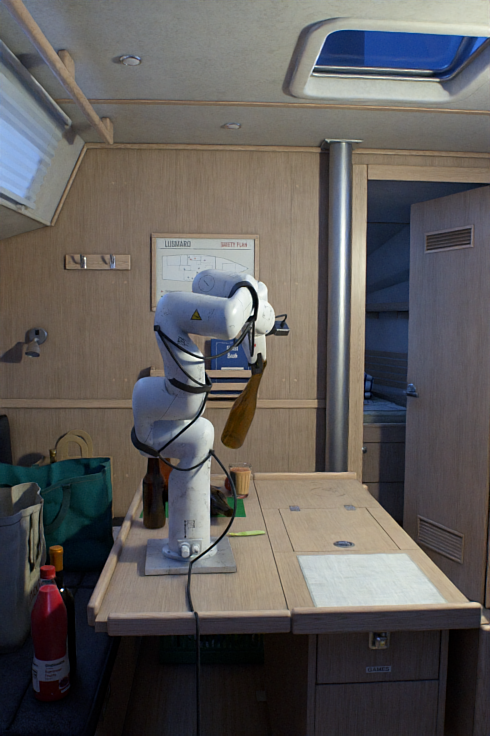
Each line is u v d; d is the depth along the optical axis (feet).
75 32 5.213
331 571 4.681
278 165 8.767
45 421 8.830
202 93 6.689
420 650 4.152
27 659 5.010
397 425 12.691
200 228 8.768
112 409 8.871
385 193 10.910
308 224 8.846
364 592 4.306
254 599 4.212
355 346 8.956
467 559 9.677
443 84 6.663
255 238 8.784
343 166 8.444
